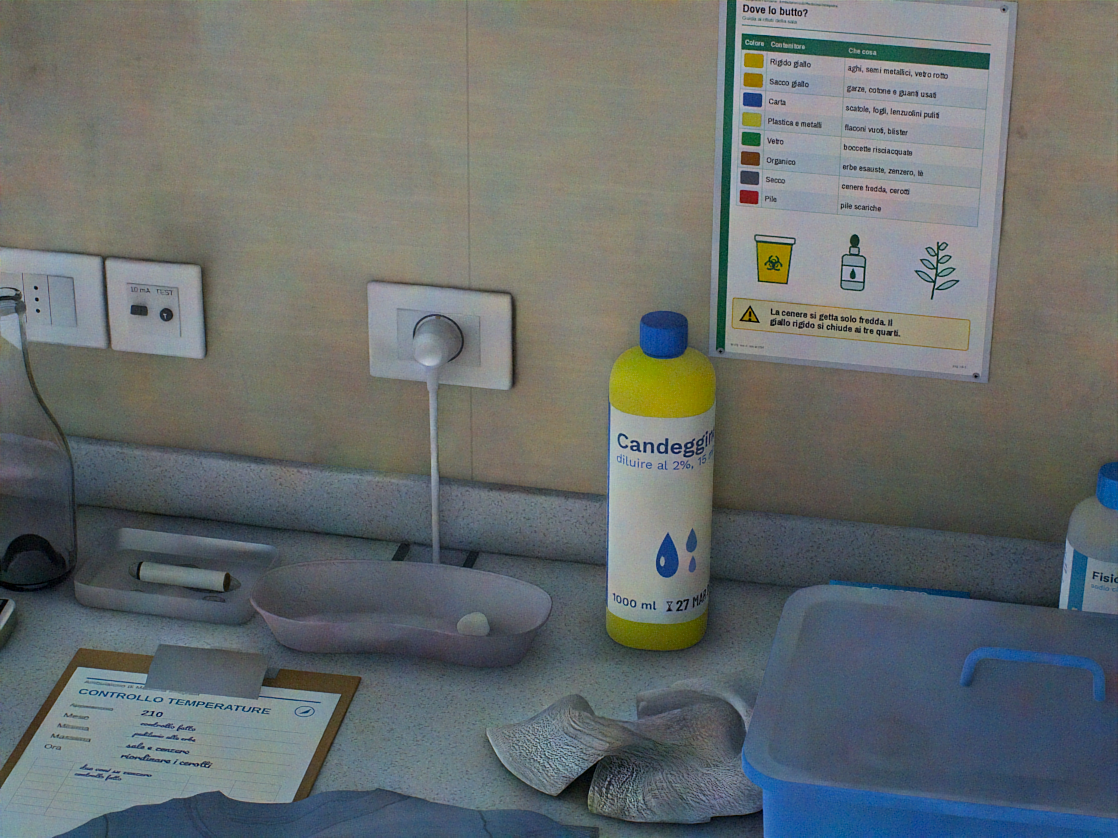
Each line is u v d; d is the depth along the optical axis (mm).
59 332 2095
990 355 1942
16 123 2030
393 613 1994
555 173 1954
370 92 1956
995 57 1840
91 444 2130
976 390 1959
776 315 1963
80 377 2120
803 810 1590
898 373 1964
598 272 1982
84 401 2129
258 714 1858
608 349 2009
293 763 1800
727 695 1764
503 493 2066
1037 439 1967
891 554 2017
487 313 2007
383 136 1970
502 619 1975
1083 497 1980
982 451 1980
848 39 1857
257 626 1979
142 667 1914
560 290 1995
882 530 2014
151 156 2018
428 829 1659
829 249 1931
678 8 1877
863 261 1930
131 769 1787
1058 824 1540
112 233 2055
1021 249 1903
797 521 2026
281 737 1830
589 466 2057
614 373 1884
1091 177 1868
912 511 2015
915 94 1865
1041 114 1855
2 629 1936
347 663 1932
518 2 1901
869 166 1896
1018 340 1935
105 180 2035
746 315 1968
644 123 1922
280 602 1979
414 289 2012
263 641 1959
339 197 2000
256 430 2106
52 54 1997
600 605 2019
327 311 2045
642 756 1790
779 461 2020
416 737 1840
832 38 1860
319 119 1974
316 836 1674
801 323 1962
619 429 1883
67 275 2070
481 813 1686
